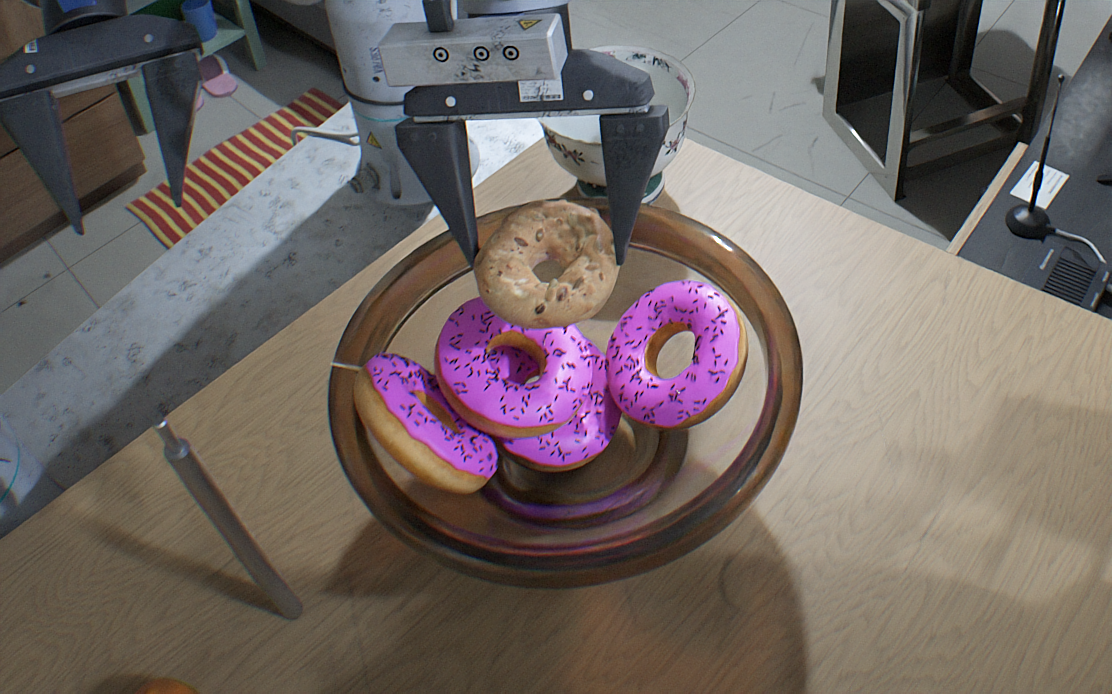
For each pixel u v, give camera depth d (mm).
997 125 2229
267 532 595
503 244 562
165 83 560
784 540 617
